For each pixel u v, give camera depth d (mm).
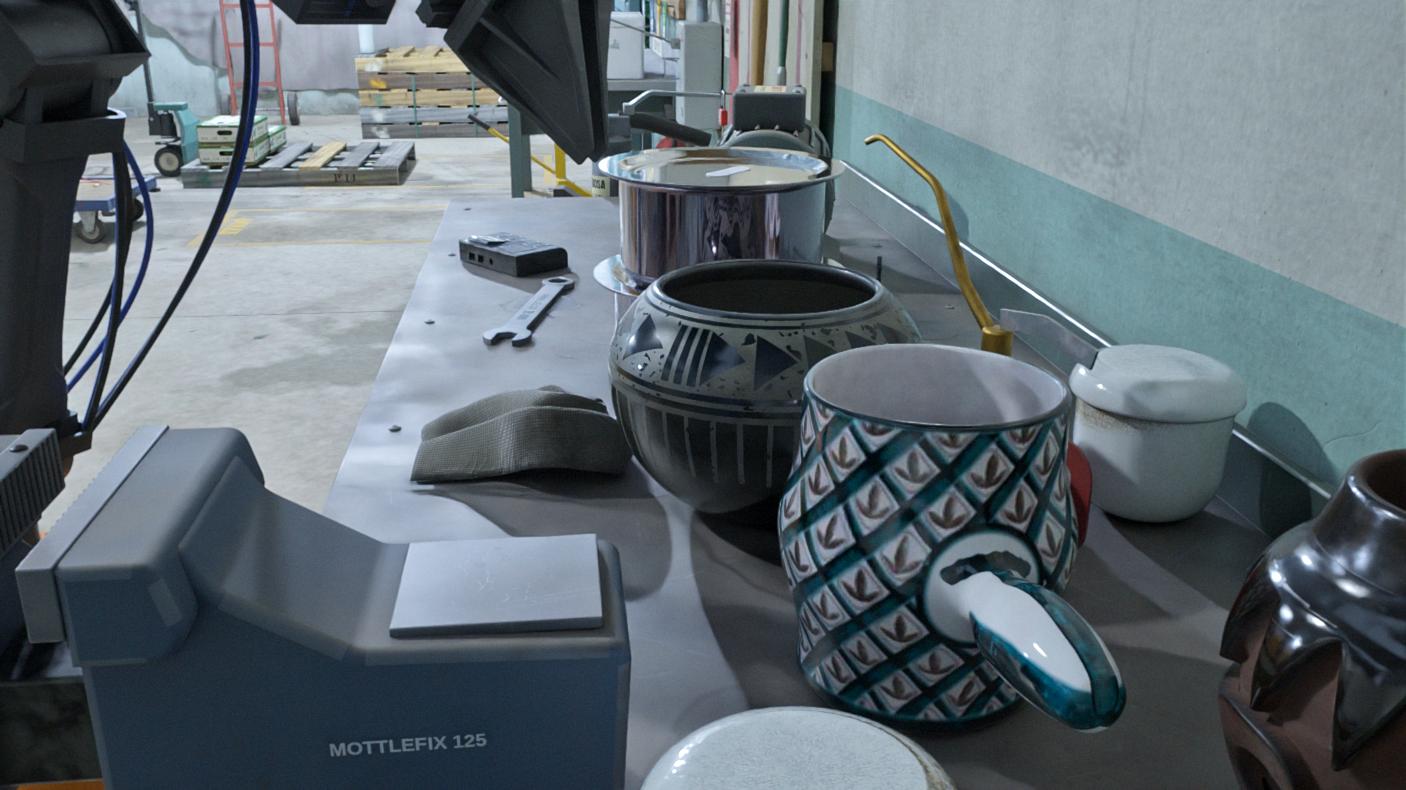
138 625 383
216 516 433
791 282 828
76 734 434
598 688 433
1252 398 794
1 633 445
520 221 1642
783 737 384
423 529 752
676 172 939
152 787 424
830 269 796
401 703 425
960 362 603
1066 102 1066
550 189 5046
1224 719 448
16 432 749
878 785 362
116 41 710
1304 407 739
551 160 7970
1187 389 715
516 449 810
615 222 1639
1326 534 422
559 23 557
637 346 711
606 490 809
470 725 431
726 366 674
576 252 1469
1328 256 710
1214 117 828
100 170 7491
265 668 414
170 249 5471
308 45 10003
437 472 820
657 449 712
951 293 1297
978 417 608
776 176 924
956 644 523
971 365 601
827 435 527
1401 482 450
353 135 9048
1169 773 530
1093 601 672
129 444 469
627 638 439
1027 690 442
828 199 1293
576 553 481
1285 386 757
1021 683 445
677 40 3217
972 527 508
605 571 479
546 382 1016
